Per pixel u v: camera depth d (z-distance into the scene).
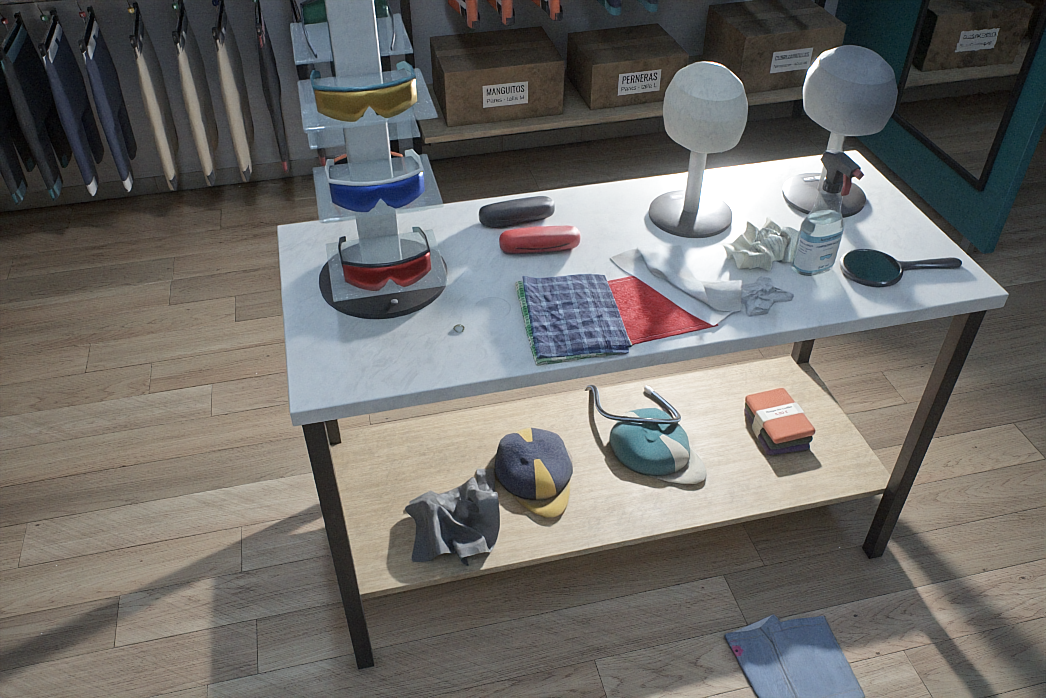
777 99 3.362
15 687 1.969
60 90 2.724
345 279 1.486
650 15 3.525
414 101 1.313
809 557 2.216
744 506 2.057
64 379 2.713
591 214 1.874
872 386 2.673
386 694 1.953
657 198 1.899
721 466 2.148
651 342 1.566
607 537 1.993
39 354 2.799
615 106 3.294
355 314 1.619
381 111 1.284
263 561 2.215
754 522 2.297
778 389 2.250
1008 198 2.933
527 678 1.980
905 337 2.840
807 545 2.243
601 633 2.062
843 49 1.735
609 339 1.546
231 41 2.945
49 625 2.084
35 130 2.786
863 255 1.741
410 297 1.641
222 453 2.484
